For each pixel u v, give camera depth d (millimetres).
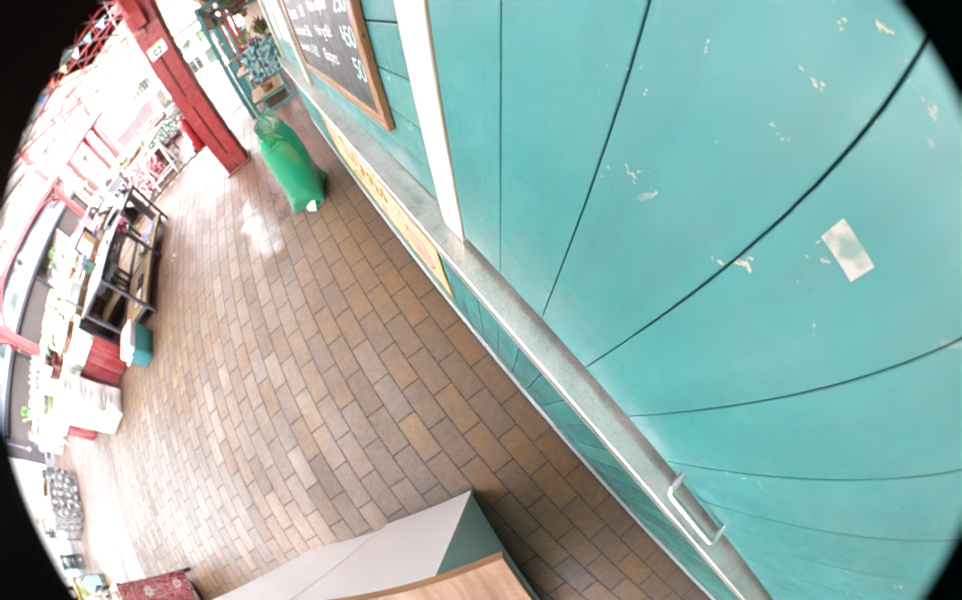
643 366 326
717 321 186
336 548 893
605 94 144
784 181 87
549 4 112
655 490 440
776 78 56
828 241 79
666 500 431
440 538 684
